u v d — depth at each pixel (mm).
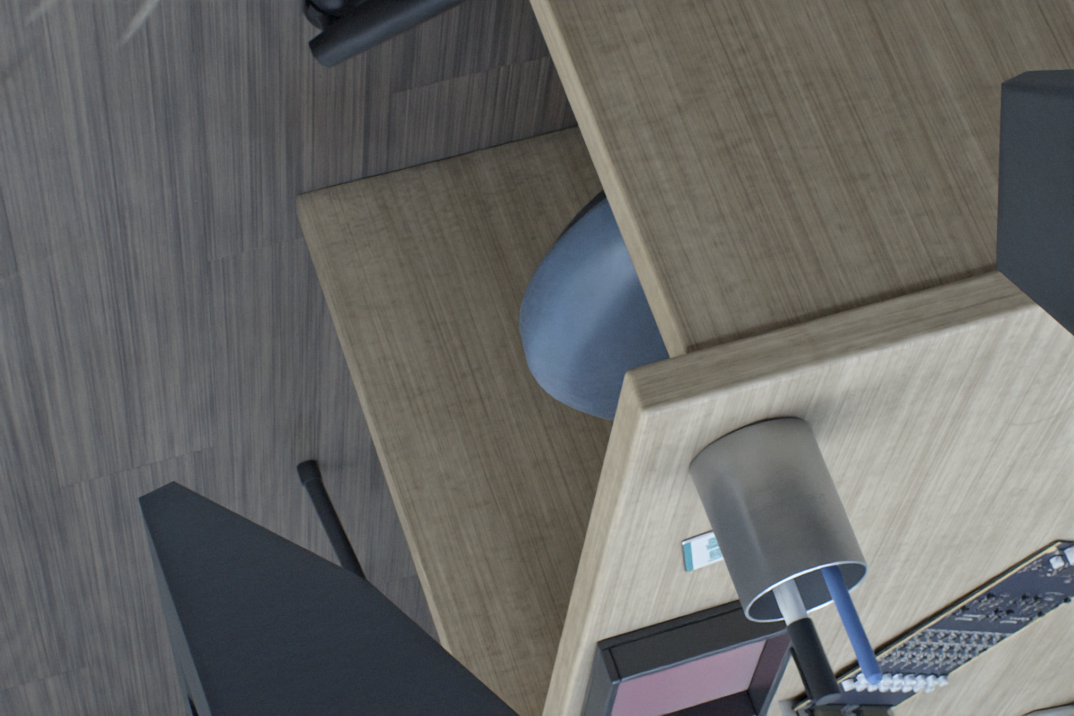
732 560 1386
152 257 2594
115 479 3006
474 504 2447
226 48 2317
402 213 2578
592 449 2482
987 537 1698
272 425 3016
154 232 2553
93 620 3344
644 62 1461
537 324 1885
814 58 1471
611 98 1449
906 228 1428
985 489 1613
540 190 2602
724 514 1389
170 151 2434
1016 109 118
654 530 1487
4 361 2680
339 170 2565
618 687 1627
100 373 2770
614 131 1439
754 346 1361
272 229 2623
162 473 3032
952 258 1422
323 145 2514
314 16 2243
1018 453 1575
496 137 2608
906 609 1778
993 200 1440
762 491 1378
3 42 2201
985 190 1442
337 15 2238
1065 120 116
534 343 1905
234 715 81
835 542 1370
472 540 2431
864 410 1431
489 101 2543
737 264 1409
